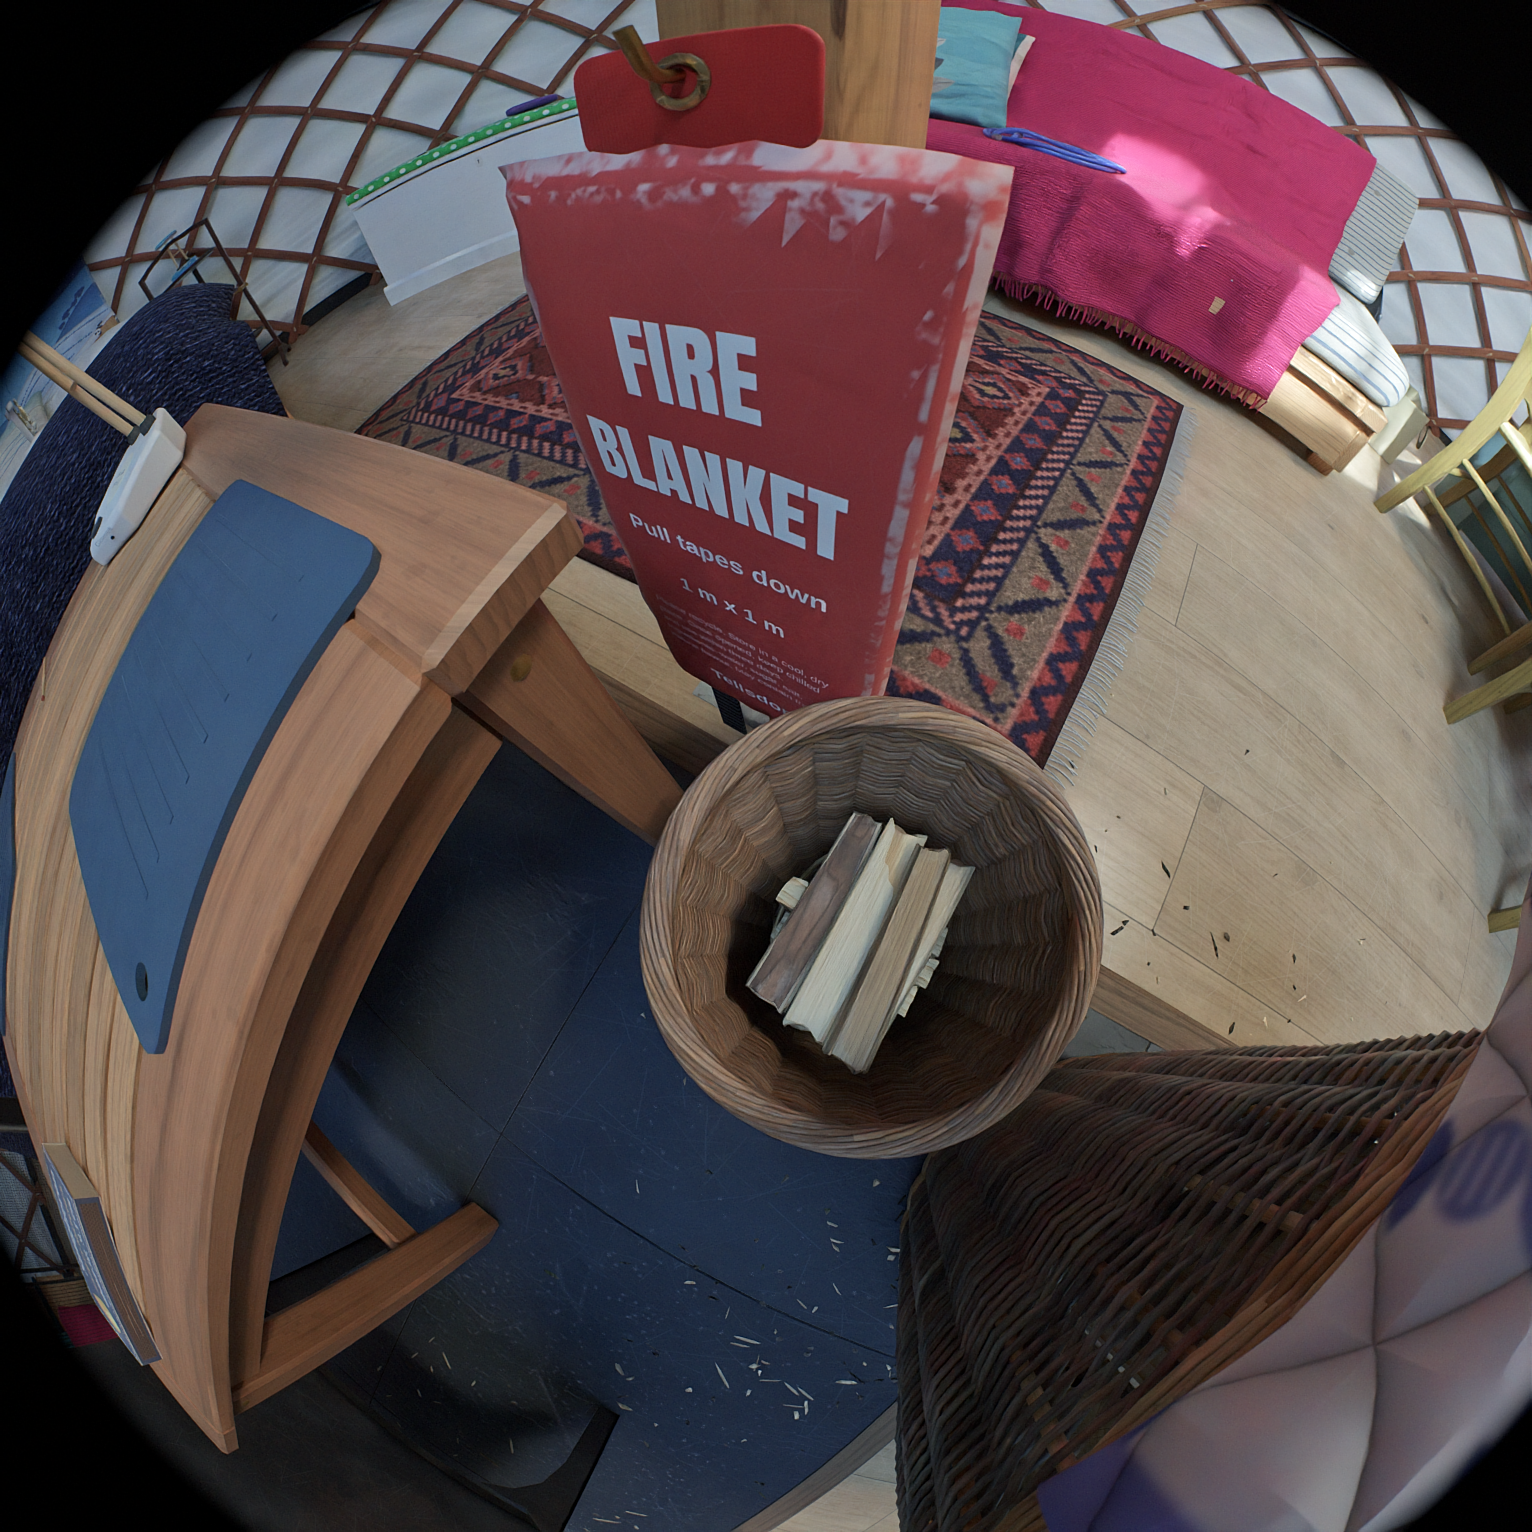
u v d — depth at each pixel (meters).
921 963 0.292
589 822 0.550
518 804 0.554
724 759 0.250
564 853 0.542
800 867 0.510
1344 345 0.455
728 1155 0.472
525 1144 0.466
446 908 0.525
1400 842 0.561
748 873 0.385
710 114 0.054
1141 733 0.591
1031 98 0.519
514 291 0.896
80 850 0.089
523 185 0.075
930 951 0.292
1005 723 0.581
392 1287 0.257
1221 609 0.642
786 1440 0.372
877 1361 0.408
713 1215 0.455
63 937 0.084
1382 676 0.632
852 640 0.218
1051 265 0.644
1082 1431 0.083
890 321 0.091
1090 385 0.757
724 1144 0.475
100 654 0.120
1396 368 0.409
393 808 0.144
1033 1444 0.097
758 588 0.216
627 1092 0.485
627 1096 0.484
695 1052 0.221
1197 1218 0.144
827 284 0.087
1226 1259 0.110
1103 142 0.557
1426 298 0.544
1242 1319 0.080
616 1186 0.459
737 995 0.350
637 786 0.288
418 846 0.162
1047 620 0.617
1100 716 0.595
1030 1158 0.289
